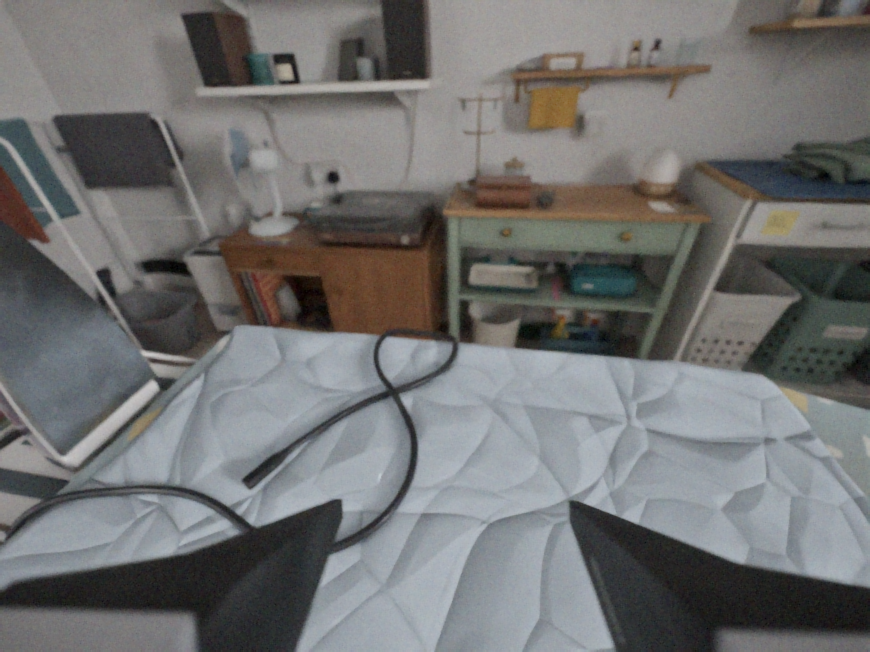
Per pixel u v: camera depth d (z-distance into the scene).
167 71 1.600
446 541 0.305
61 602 0.054
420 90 1.468
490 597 0.272
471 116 1.488
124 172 1.747
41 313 0.342
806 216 1.093
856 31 1.159
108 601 0.054
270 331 0.550
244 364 0.499
